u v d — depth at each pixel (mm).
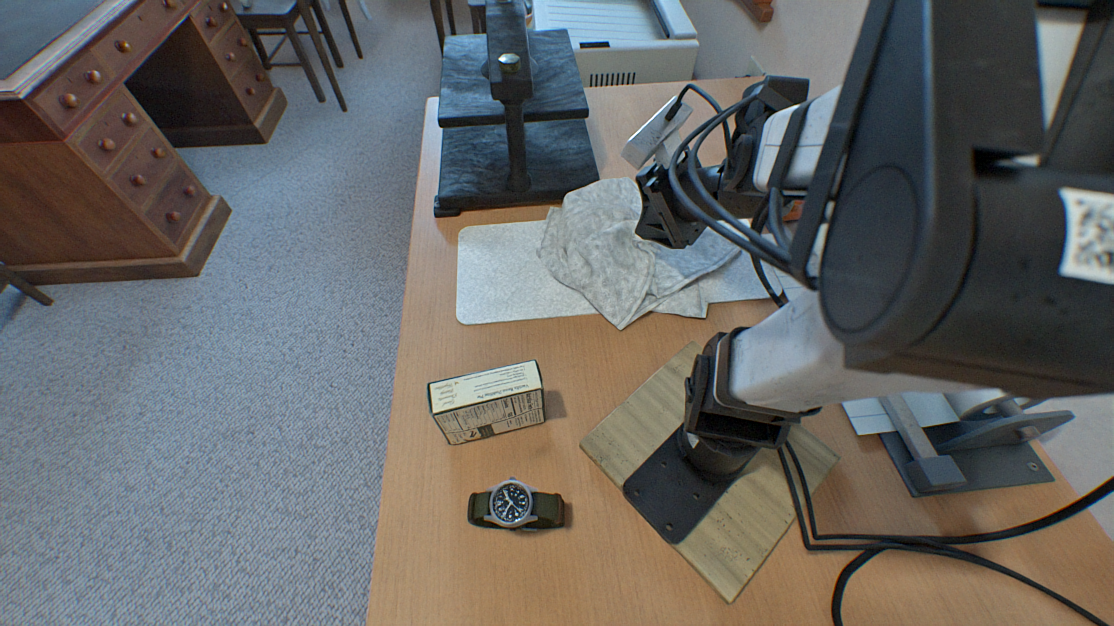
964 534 437
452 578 420
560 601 409
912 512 449
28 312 1723
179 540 1256
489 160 733
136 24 1621
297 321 1686
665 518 426
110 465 1379
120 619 1150
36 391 1528
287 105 2560
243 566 1217
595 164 726
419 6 3332
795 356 239
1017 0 132
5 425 1458
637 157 454
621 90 919
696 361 406
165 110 2195
